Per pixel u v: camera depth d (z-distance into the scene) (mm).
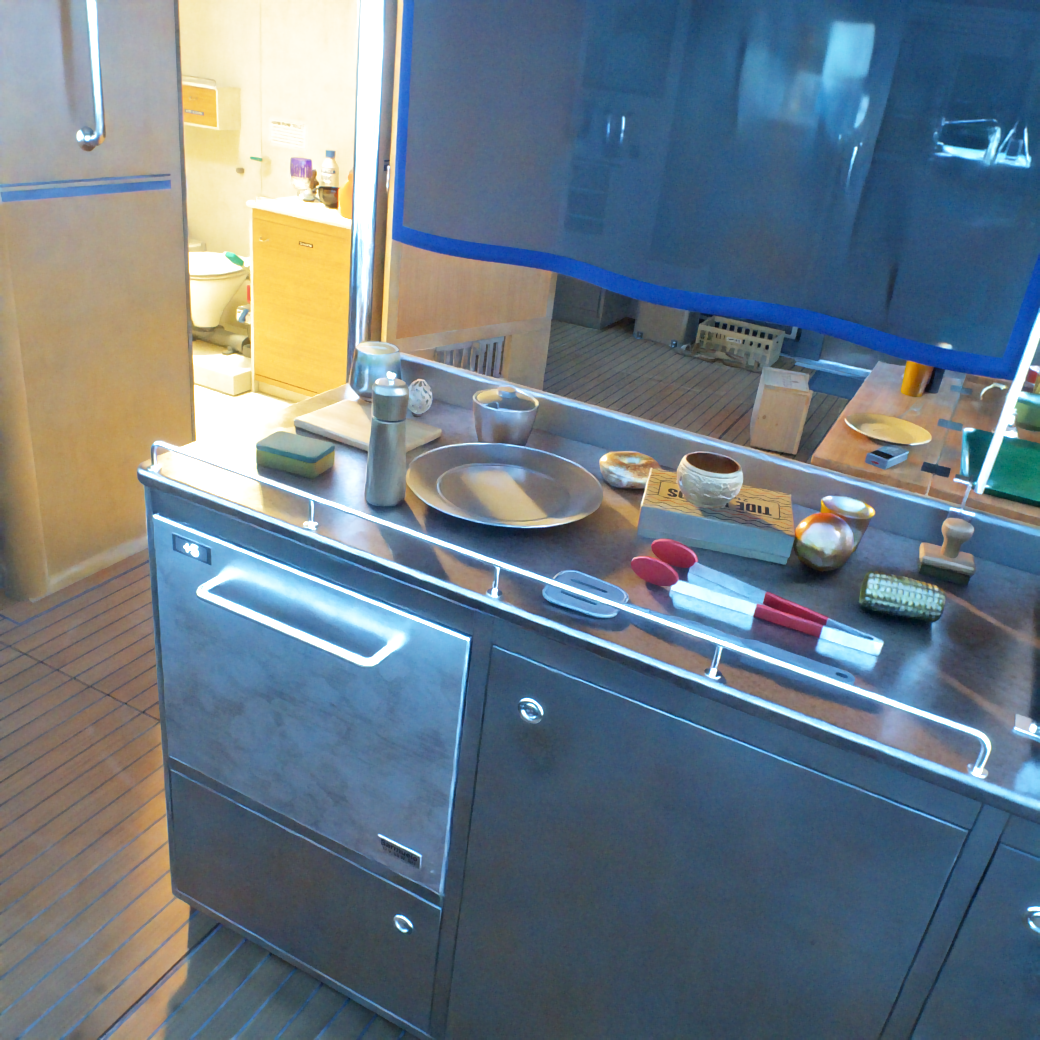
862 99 1272
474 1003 1384
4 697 2192
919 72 1218
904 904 997
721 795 1054
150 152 2484
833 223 1342
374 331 3653
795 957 1087
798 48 1268
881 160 1279
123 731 2137
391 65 3264
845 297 1360
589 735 1109
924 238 1258
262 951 1676
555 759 1146
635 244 1436
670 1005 1204
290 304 3883
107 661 2355
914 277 1279
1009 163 1175
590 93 1435
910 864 977
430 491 1307
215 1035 1529
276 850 1473
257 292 3940
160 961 1635
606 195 1461
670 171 1367
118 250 2486
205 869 1584
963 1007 1008
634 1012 1238
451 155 1524
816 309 1392
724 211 1364
